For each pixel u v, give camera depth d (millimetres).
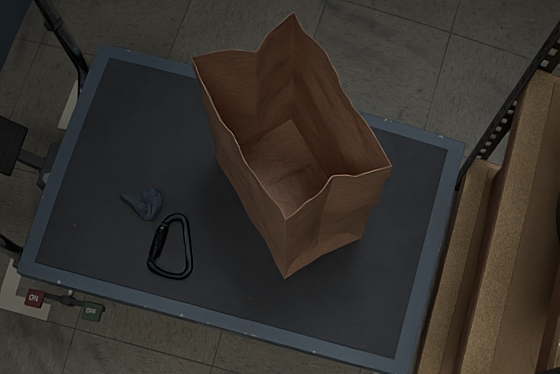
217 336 1524
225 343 1526
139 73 1233
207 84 973
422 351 1475
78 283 1189
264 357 1537
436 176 1306
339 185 957
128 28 1547
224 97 1034
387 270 1275
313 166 1269
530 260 1097
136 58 1237
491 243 1093
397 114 1632
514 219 1103
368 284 1268
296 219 933
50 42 1514
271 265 1243
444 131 1647
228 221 1237
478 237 1507
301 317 1244
